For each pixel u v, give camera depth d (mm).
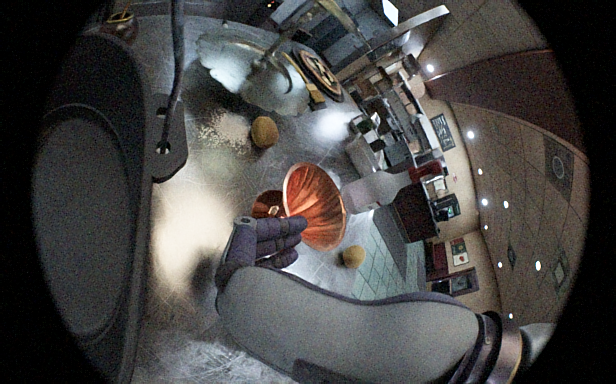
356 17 3550
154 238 128
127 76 61
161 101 75
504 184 2057
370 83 2804
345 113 736
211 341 124
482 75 944
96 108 66
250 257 80
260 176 270
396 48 1853
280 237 142
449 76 1880
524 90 400
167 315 105
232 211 214
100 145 86
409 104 4240
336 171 462
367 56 1721
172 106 51
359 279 1960
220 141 233
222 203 207
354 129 709
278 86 327
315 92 507
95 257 62
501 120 1438
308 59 644
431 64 2737
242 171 247
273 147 314
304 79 491
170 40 180
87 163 70
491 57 707
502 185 2171
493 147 2141
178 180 170
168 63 178
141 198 58
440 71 2507
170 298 116
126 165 106
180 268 139
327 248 196
